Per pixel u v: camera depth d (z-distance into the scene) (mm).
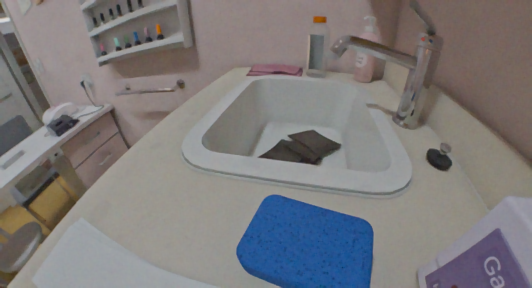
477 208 134
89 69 754
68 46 676
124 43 622
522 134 100
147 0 493
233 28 530
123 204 169
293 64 567
